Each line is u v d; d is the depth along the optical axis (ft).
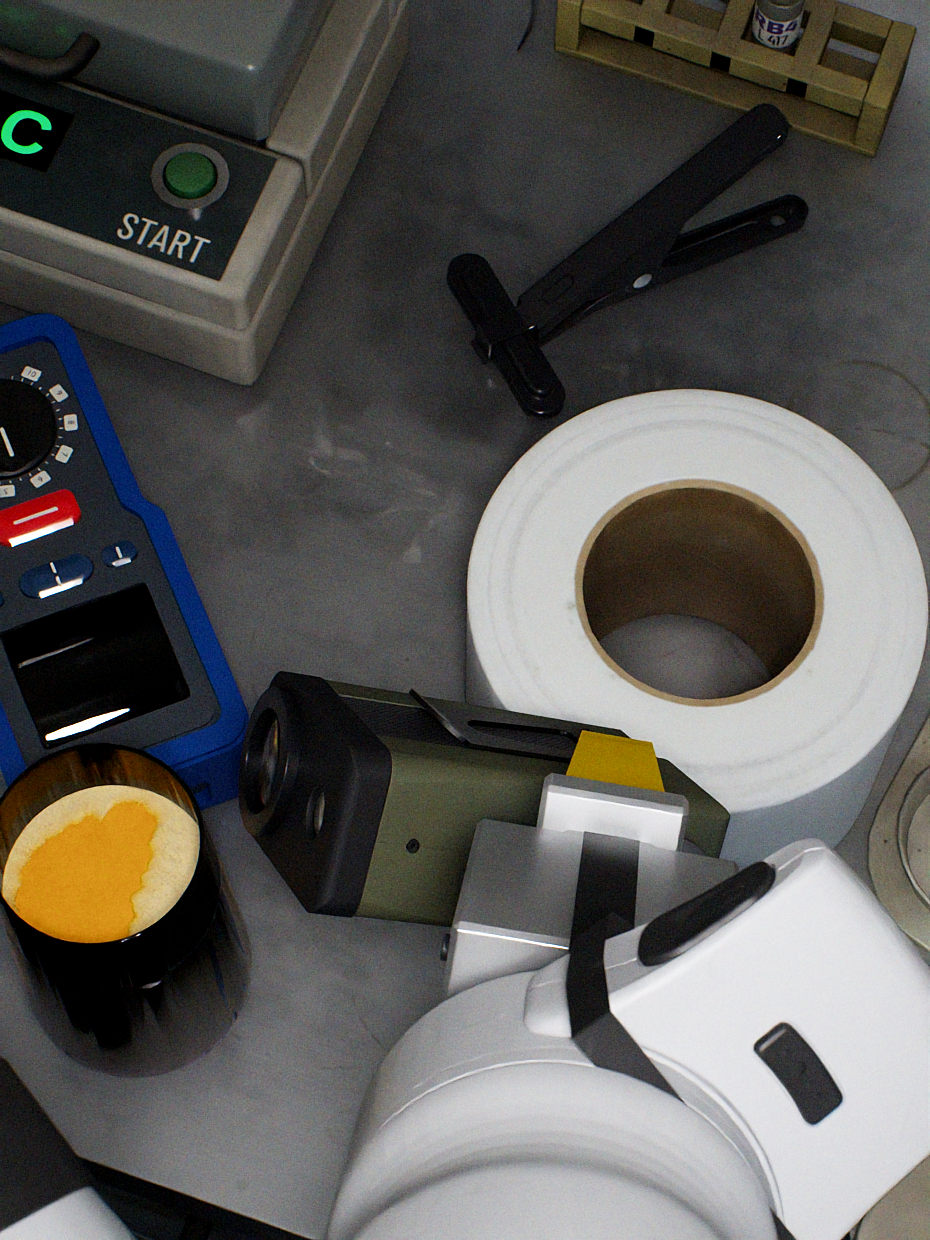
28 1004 2.978
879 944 1.680
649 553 3.036
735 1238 1.561
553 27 3.525
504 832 2.022
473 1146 1.541
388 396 3.300
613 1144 1.545
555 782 2.070
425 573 3.216
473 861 1.953
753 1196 1.611
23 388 3.089
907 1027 1.688
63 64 2.997
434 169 3.427
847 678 2.830
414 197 3.409
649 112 3.488
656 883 1.976
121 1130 2.935
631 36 3.428
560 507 2.875
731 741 2.792
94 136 3.113
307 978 3.017
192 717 2.962
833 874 1.672
